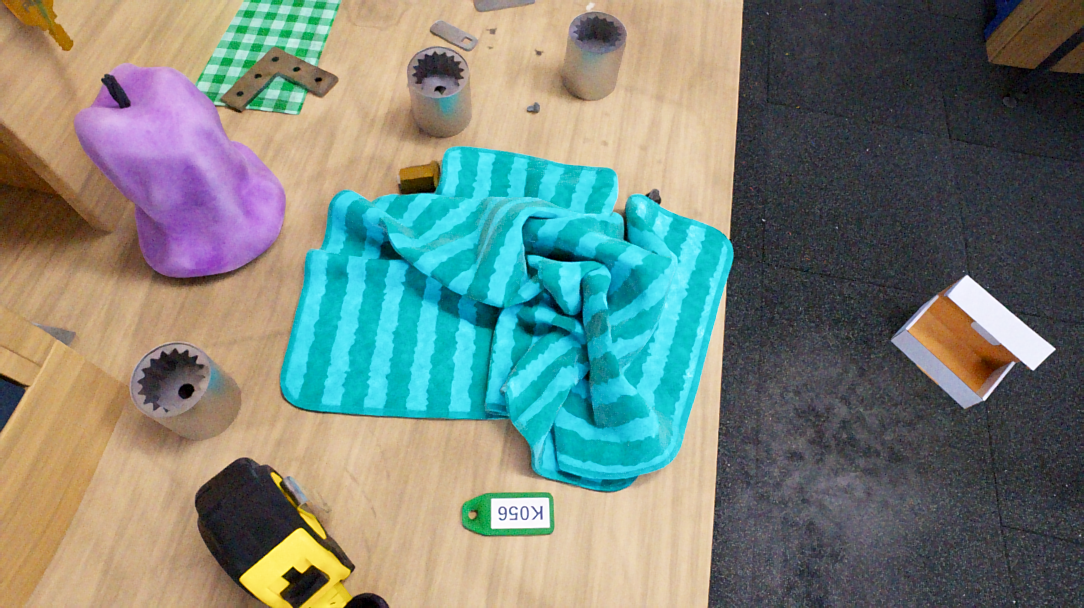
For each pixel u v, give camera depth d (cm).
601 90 47.7
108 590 32.1
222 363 37.9
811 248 150.8
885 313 144.2
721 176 45.9
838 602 116.7
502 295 37.6
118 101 31.9
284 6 51.0
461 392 37.6
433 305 39.8
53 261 40.2
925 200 159.0
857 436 131.1
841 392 135.2
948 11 191.8
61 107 35.0
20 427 28.9
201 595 32.3
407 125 46.5
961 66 181.4
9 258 40.2
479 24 51.4
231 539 27.3
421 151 45.6
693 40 51.9
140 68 33.4
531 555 34.1
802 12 187.2
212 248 38.2
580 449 35.0
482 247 38.9
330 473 35.4
